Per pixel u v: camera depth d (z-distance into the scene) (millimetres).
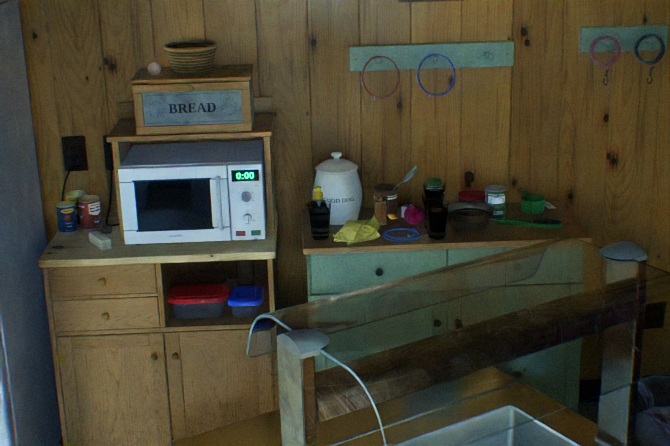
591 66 3820
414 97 3831
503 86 3830
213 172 3476
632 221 4007
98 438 3684
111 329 3561
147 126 3508
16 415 3410
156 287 3519
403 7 3731
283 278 4026
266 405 3664
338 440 2173
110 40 3729
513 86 3832
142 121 3501
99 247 3556
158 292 3525
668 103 3872
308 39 3769
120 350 3585
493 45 3765
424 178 3925
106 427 3672
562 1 3745
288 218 3953
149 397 3643
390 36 3760
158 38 3733
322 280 3564
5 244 3357
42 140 3829
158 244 3578
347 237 3579
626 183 3960
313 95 3815
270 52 3762
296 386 1627
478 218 3591
